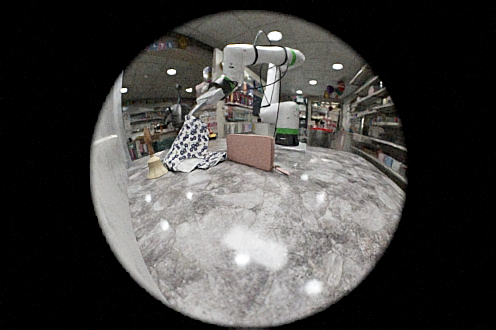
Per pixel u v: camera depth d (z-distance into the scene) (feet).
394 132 2.169
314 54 3.727
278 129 1.832
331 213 0.434
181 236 0.349
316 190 0.638
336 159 1.261
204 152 1.141
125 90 4.135
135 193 0.579
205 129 1.163
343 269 0.178
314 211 0.470
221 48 3.914
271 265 0.261
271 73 1.821
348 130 7.273
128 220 0.304
